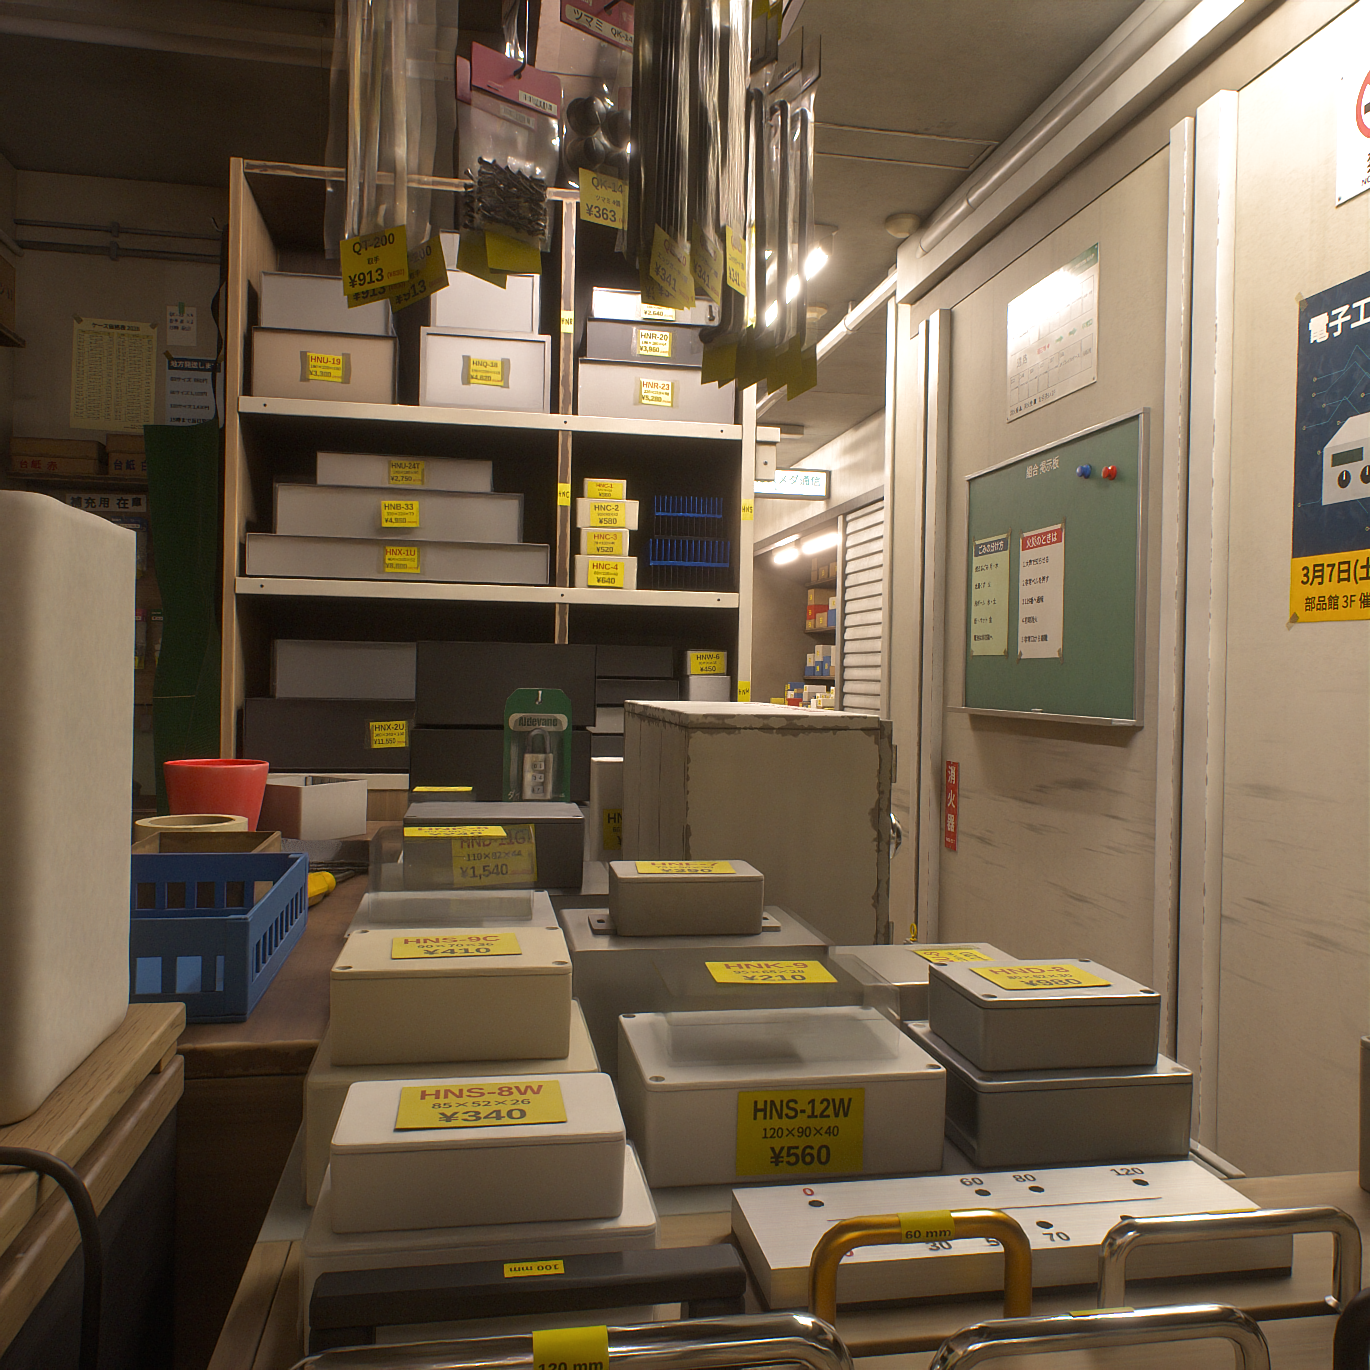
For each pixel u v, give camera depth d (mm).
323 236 1755
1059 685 2559
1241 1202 396
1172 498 2117
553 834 707
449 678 1150
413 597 1567
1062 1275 363
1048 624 2611
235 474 1526
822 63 2457
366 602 1695
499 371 1619
